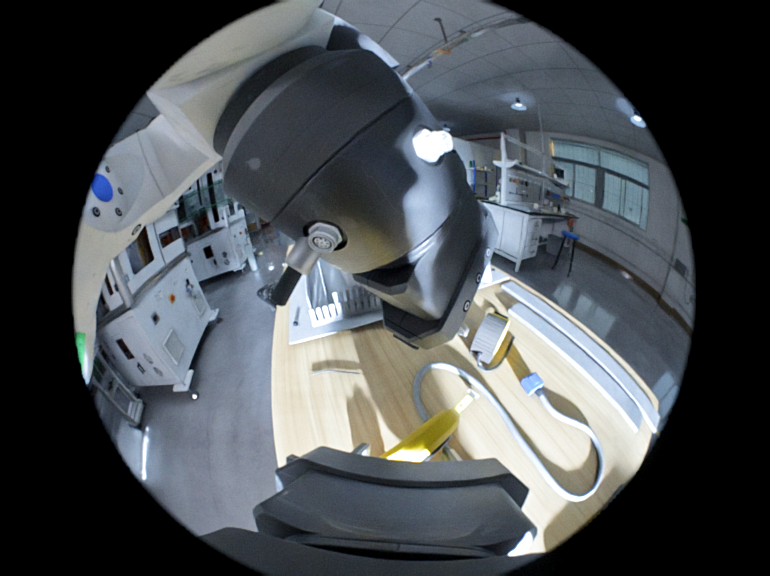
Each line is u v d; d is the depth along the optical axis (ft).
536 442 0.468
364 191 0.168
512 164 5.479
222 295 7.142
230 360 4.034
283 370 0.933
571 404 0.541
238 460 1.895
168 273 2.993
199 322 4.242
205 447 1.837
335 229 0.201
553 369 0.753
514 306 1.218
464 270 0.378
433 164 0.185
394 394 0.812
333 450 0.246
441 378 0.861
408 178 0.171
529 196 7.110
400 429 0.662
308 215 0.182
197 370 3.540
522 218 6.216
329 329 1.148
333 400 0.792
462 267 0.370
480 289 1.493
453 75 5.168
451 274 0.351
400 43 2.909
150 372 2.070
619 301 4.421
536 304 1.204
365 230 0.202
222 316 5.754
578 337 0.847
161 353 2.200
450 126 15.210
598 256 8.999
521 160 12.766
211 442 2.001
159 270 2.561
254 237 17.145
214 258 7.851
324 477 0.164
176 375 2.501
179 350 2.888
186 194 5.405
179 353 2.859
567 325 0.961
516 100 5.757
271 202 0.167
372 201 0.177
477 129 14.704
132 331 1.577
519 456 0.446
